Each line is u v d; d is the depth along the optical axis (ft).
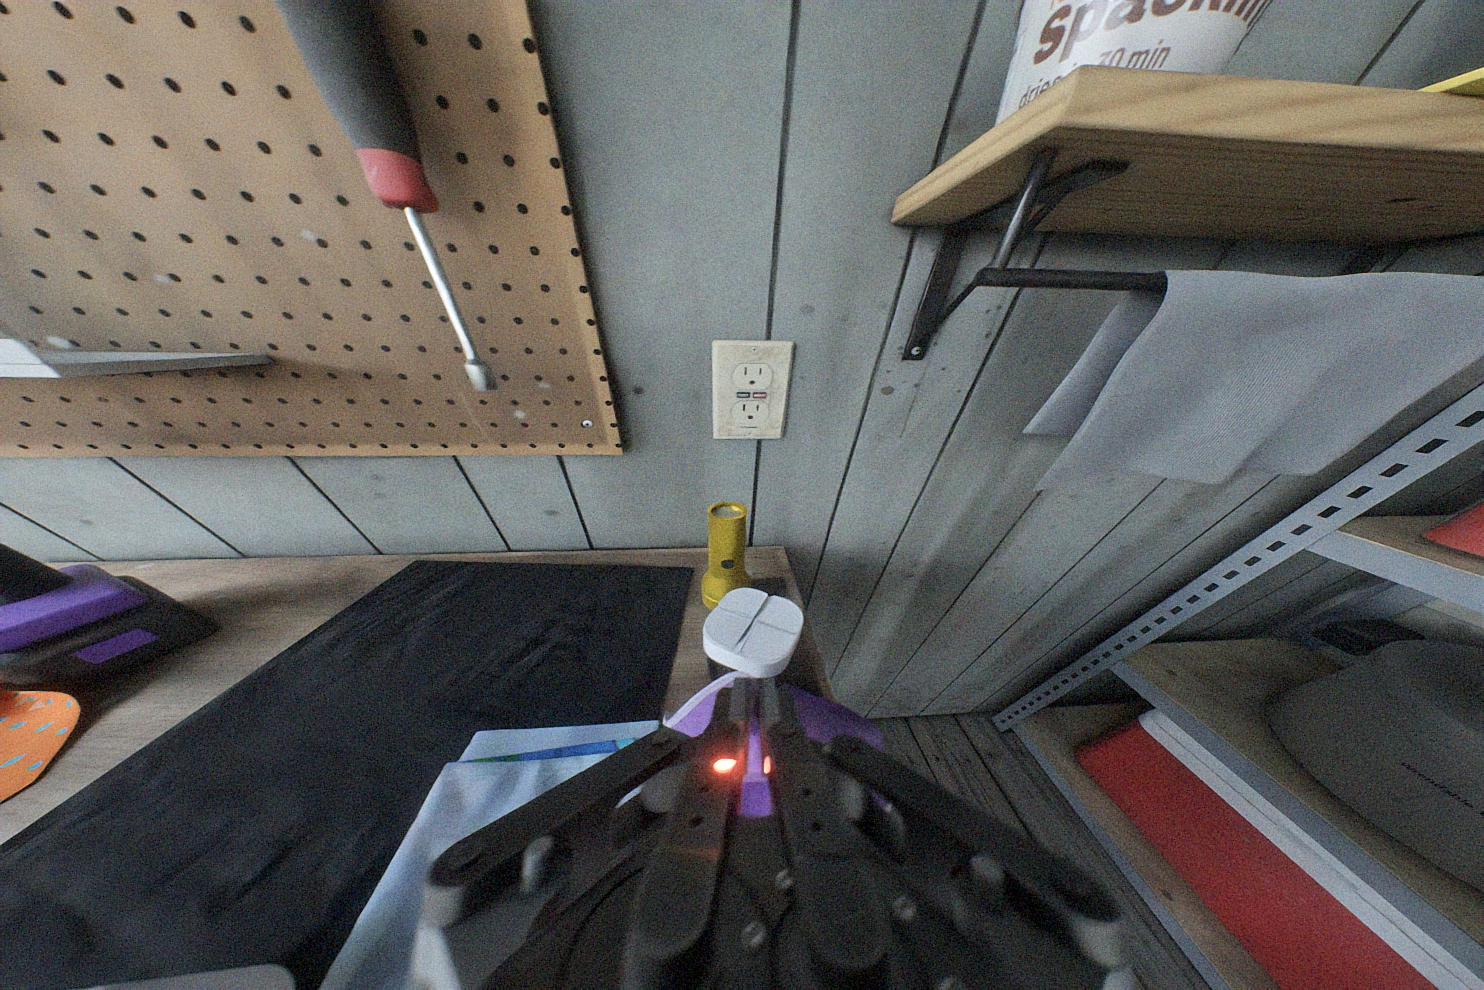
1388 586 1.909
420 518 1.260
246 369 0.834
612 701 0.825
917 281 0.864
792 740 0.337
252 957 0.482
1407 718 1.324
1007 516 1.448
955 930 0.182
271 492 1.149
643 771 0.297
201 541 1.267
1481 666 1.341
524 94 0.583
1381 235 0.784
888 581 1.703
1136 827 2.210
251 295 0.740
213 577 1.207
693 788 0.259
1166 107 0.402
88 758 0.701
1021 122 0.449
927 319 0.906
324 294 0.747
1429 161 0.469
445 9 0.525
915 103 0.667
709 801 0.247
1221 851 1.832
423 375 0.868
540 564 1.301
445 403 0.918
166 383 0.843
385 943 0.473
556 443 1.015
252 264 0.707
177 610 0.912
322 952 0.487
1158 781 2.078
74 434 0.911
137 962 0.476
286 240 0.686
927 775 2.675
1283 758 1.600
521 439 0.998
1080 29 0.448
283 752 0.713
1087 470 0.799
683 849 0.208
